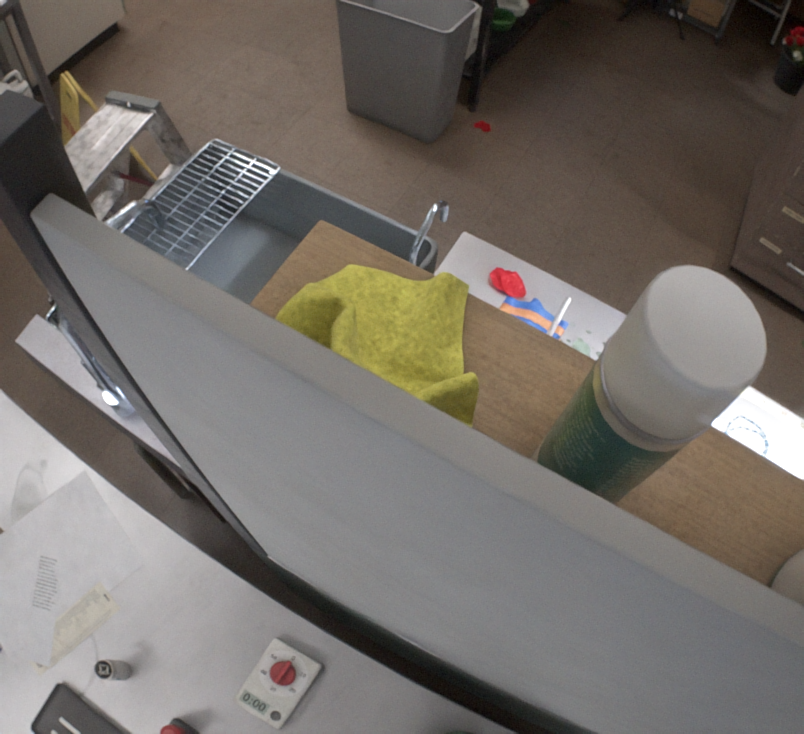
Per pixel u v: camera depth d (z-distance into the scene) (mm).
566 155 2659
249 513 644
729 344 243
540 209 2508
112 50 2963
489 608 388
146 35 3018
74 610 937
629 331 263
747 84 3072
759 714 295
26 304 2233
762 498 455
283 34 2999
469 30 2251
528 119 2752
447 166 2589
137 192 2487
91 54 2954
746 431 1111
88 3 2699
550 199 2535
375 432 228
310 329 470
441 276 506
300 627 957
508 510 221
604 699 503
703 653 245
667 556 199
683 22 3318
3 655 885
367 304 512
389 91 2482
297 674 897
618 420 287
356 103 2646
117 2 2876
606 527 204
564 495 208
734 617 193
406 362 486
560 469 367
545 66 2952
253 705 870
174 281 240
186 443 499
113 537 1001
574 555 224
